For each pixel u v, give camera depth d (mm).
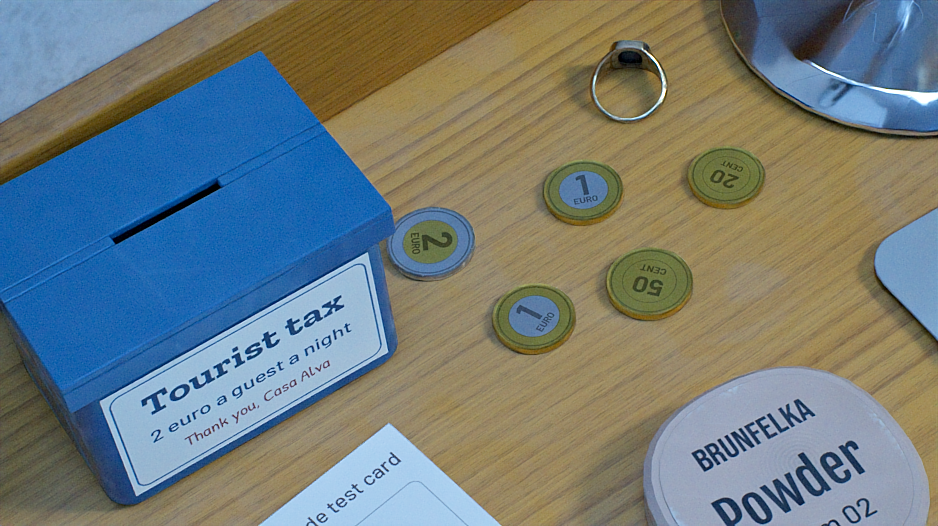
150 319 546
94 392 543
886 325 604
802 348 602
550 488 582
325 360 591
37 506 593
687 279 617
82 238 564
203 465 593
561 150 653
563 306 615
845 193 634
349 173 569
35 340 545
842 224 627
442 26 671
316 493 585
